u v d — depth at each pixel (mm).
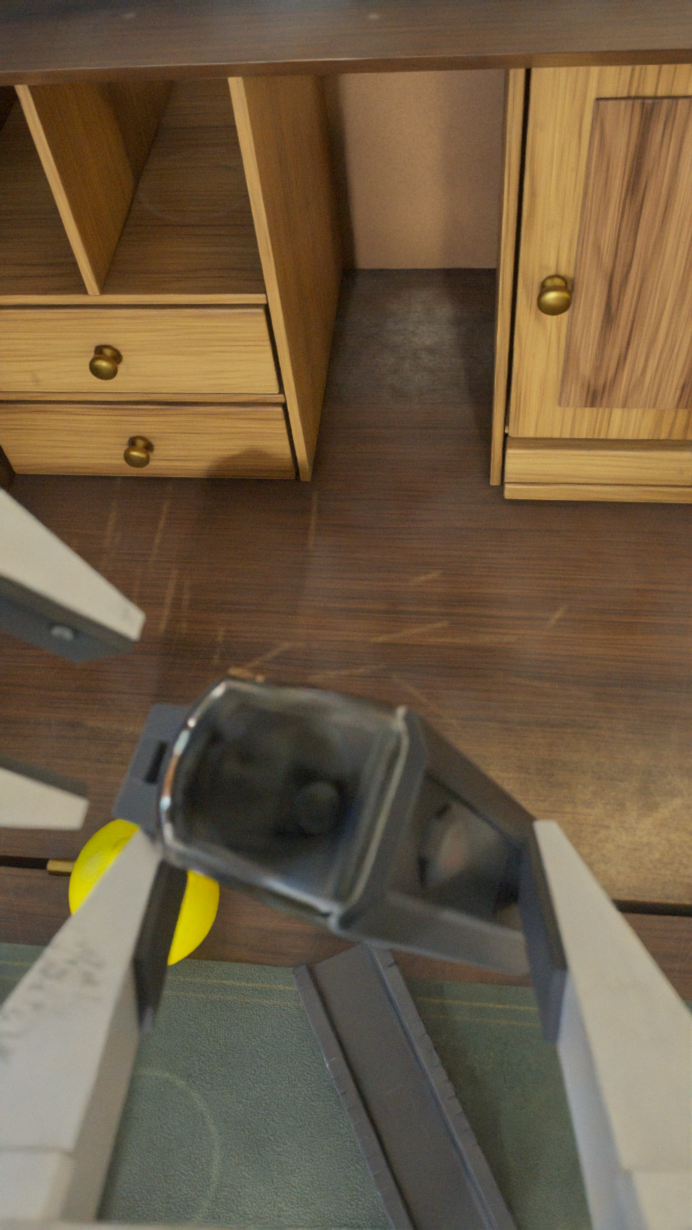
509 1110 417
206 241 525
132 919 142
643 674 520
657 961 443
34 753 527
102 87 500
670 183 413
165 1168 417
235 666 545
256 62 331
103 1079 122
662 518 572
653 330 476
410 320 679
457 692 524
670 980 439
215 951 463
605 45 318
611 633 535
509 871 160
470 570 565
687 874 463
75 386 561
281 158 490
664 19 323
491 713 516
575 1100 130
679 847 470
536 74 385
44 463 619
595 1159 118
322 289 626
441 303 685
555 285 452
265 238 470
